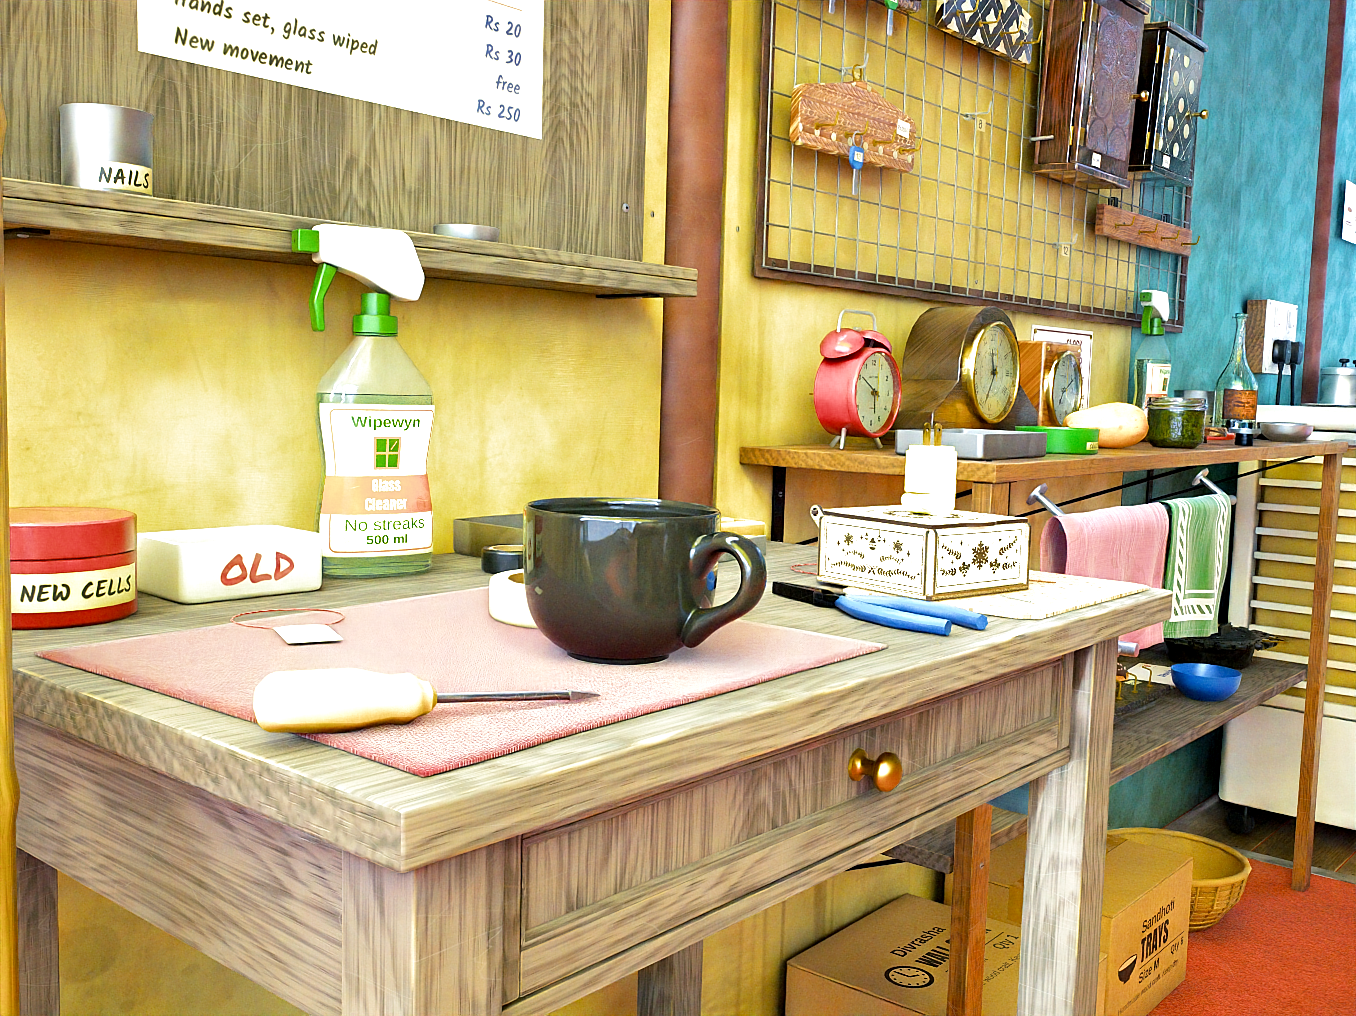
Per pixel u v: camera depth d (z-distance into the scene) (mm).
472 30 1170
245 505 1051
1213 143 2662
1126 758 1780
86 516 792
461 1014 531
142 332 974
